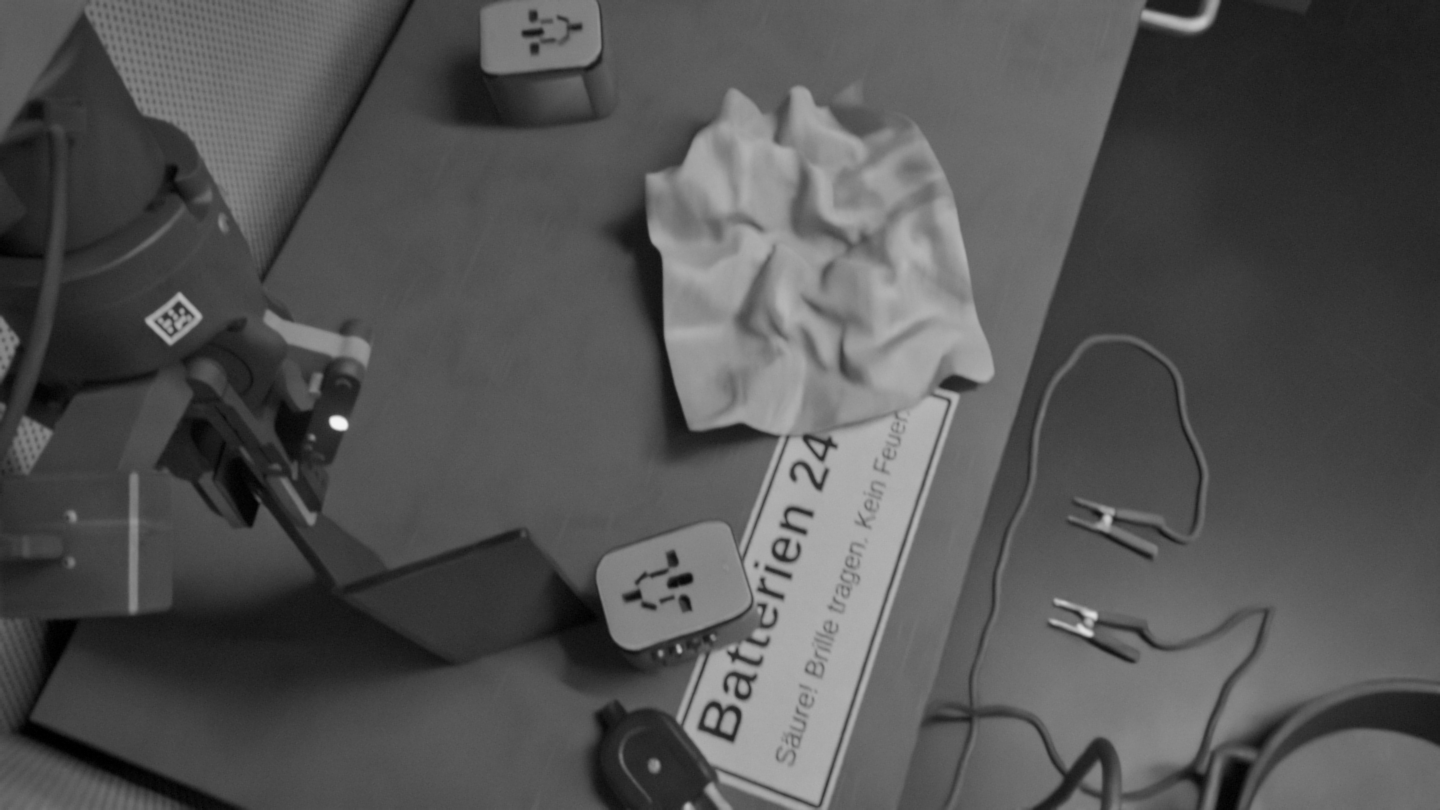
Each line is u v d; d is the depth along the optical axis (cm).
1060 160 70.6
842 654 61.6
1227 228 158.4
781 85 73.6
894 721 60.4
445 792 60.6
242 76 67.7
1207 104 164.9
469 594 52.7
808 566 63.3
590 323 69.0
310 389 44.6
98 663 64.1
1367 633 139.9
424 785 60.8
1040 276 68.1
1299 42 167.3
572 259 70.5
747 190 66.9
